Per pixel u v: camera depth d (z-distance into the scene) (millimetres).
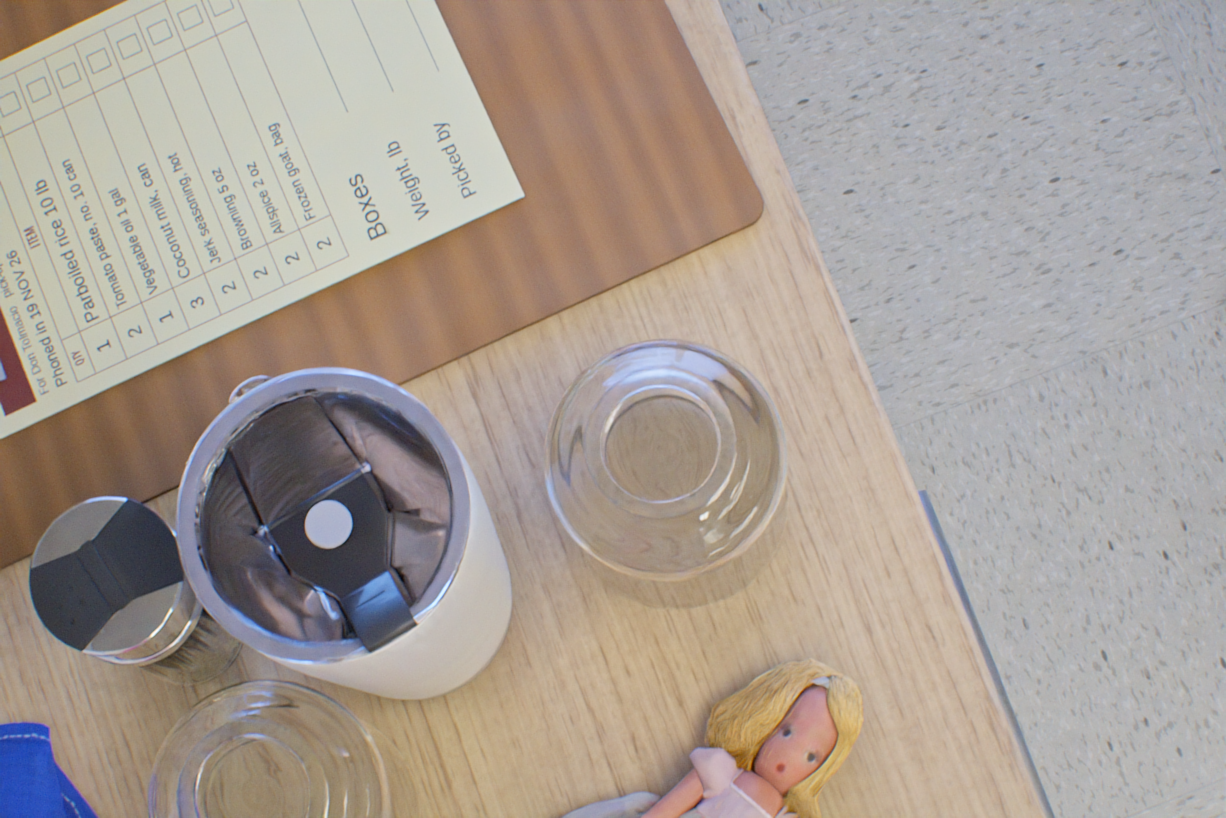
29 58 996
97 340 968
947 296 1832
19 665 948
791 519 935
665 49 975
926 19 1878
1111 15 1867
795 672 900
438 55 981
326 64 984
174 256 972
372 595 764
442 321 959
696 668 926
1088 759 1753
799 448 940
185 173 979
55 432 962
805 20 1886
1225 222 1826
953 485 1802
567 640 933
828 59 1878
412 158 972
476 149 971
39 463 960
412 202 969
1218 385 1801
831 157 1861
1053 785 1751
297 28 988
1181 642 1765
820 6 1887
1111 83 1856
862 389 943
